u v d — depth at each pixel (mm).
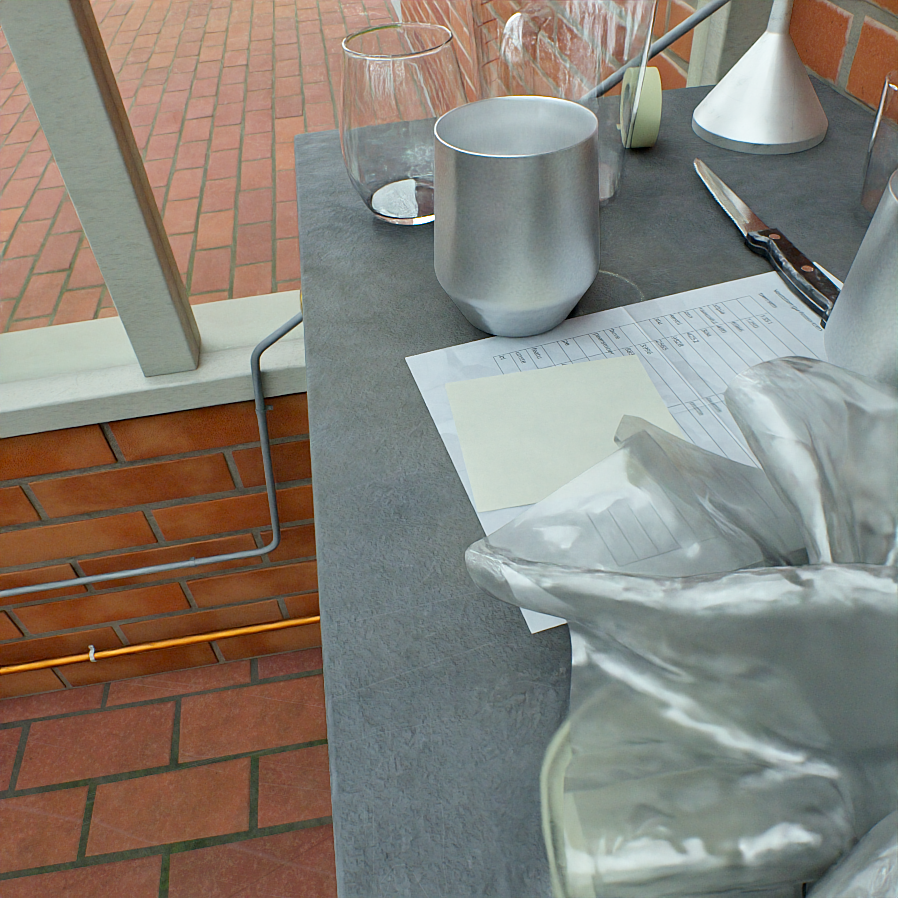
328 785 1111
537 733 256
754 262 455
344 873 229
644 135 552
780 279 439
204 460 951
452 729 259
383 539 320
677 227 489
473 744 255
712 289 436
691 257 463
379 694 270
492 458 348
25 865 1051
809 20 668
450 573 306
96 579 1021
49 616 1107
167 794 1114
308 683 1230
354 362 408
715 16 708
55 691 1245
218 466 961
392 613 294
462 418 369
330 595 302
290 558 1102
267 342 815
